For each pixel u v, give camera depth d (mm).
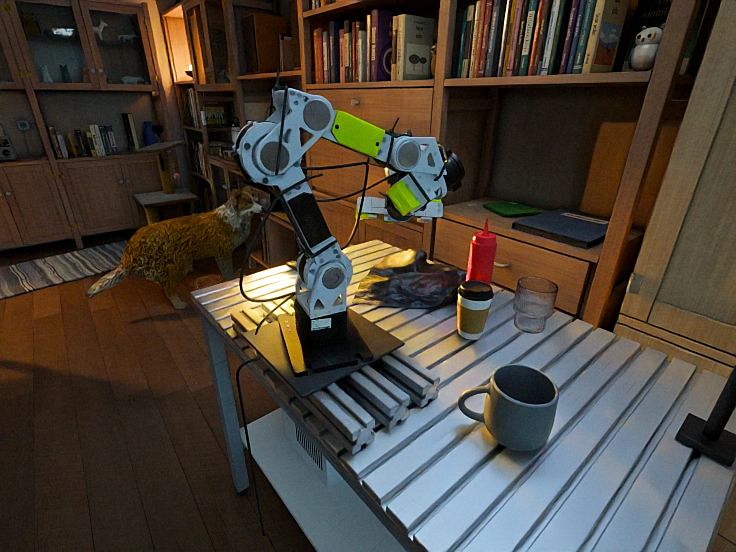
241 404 619
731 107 667
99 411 1524
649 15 946
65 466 1298
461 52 1165
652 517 434
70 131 3102
